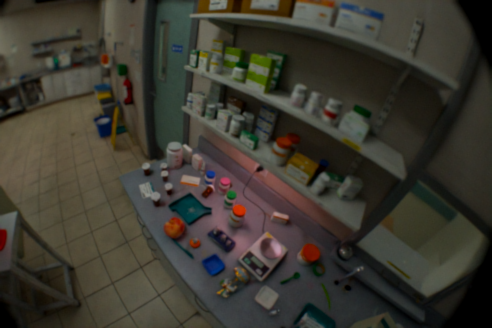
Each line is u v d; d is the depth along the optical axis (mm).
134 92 2174
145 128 2178
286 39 641
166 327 942
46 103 3245
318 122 491
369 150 409
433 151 359
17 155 1793
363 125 423
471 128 253
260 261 677
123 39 2038
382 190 550
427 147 372
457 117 287
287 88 725
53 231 1235
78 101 3694
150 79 1819
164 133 2021
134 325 886
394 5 314
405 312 413
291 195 893
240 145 763
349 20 336
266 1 468
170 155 1040
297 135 716
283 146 635
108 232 1459
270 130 786
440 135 330
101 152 2361
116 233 1478
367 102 512
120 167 2208
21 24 1919
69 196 1624
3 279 566
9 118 2513
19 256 847
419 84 359
